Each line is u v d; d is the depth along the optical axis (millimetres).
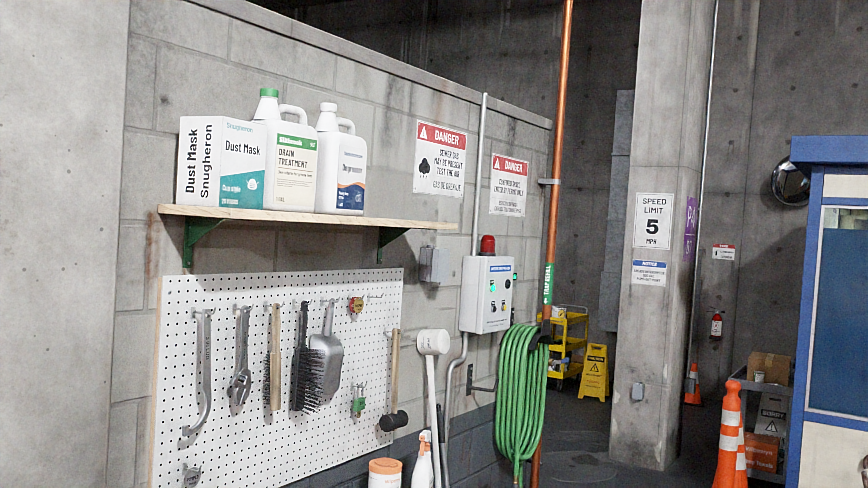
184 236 1740
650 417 5898
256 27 1887
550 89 9799
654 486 5490
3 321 1369
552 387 8713
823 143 3749
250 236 1923
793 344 8236
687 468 5972
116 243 1561
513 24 10092
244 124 1650
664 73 5851
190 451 1781
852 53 7943
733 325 8571
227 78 1818
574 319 8592
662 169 5856
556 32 9757
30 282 1406
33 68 1381
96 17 1481
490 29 10281
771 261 8359
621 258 8933
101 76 1500
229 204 1628
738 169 8550
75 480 1517
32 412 1429
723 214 8635
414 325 2630
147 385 1685
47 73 1405
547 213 9814
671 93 5821
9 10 1337
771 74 8367
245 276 1891
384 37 11249
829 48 8059
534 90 9922
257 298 1933
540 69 9877
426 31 10844
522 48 10019
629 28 9237
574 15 9624
